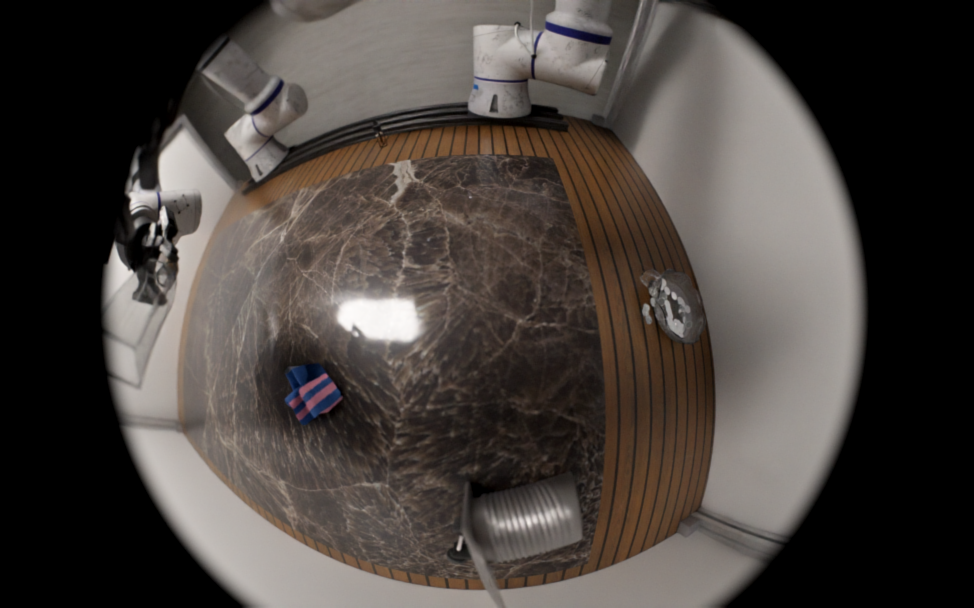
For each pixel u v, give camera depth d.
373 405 0.272
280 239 0.372
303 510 0.192
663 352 0.296
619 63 0.547
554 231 0.363
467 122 0.480
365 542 0.187
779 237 0.105
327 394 0.253
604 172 0.433
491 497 0.192
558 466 0.247
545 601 0.115
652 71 0.219
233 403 0.243
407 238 0.357
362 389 0.279
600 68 0.225
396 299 0.322
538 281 0.332
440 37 0.530
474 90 0.407
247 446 0.216
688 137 0.245
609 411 0.271
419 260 0.343
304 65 0.407
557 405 0.276
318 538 0.171
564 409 0.274
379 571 0.162
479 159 0.429
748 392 0.176
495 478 0.243
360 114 0.977
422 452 0.254
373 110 0.975
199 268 0.372
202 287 0.340
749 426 0.149
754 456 0.108
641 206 0.401
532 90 0.908
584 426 0.265
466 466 0.249
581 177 0.419
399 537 0.200
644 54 0.195
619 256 0.352
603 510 0.215
